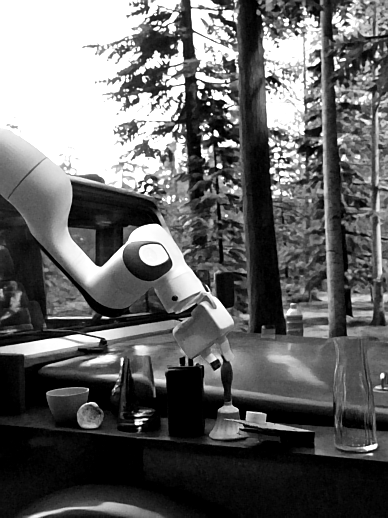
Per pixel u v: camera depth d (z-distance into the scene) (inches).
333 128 290.08
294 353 69.35
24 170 39.02
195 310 43.12
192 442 44.39
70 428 50.28
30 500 51.10
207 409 52.72
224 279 115.55
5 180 39.06
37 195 39.40
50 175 39.80
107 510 43.74
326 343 80.22
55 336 70.42
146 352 69.56
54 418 54.36
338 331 282.39
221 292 115.00
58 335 70.94
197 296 43.20
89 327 77.17
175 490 44.82
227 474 42.95
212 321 41.49
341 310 283.49
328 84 292.06
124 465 46.91
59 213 40.87
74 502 45.85
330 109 290.75
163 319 94.68
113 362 64.71
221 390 52.93
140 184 361.94
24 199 39.54
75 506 45.21
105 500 44.97
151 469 45.80
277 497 41.23
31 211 40.12
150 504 43.90
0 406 56.89
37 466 50.85
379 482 38.20
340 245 286.26
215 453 43.42
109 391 57.49
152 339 79.62
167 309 44.68
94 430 49.26
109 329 80.78
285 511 40.94
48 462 50.32
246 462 42.32
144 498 44.67
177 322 98.54
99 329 78.63
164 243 45.03
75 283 44.01
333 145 289.10
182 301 44.16
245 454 42.37
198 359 65.96
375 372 60.60
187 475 44.40
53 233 41.85
